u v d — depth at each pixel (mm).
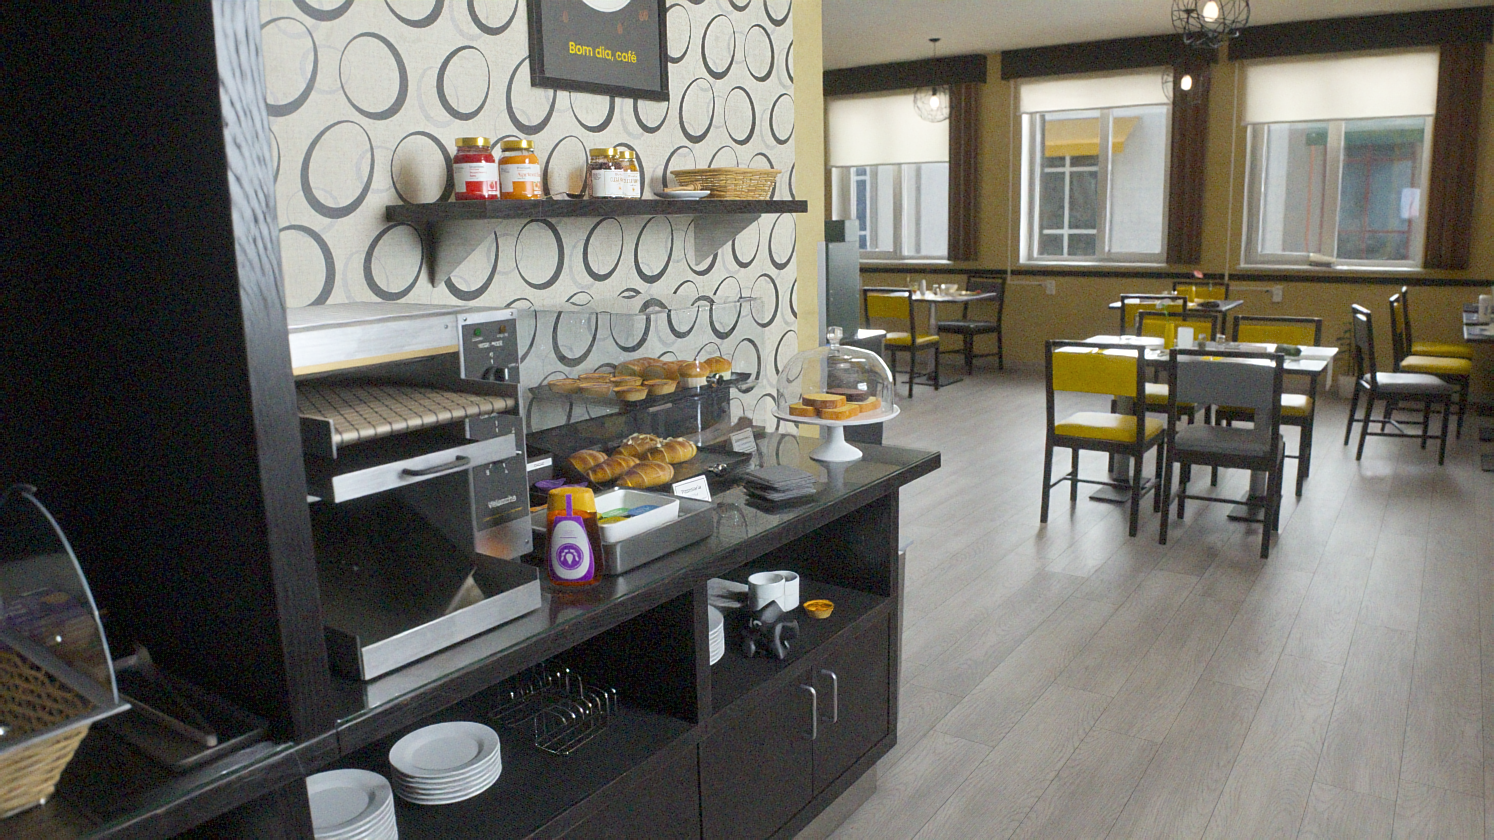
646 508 1675
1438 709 2802
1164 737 2724
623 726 1764
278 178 1571
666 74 2267
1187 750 2652
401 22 1722
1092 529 4560
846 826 2368
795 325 2836
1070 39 8229
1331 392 7810
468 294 1901
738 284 2598
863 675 2277
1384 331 7584
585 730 1752
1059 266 8977
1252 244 8214
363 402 1318
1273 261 8163
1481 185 7051
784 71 2677
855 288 5799
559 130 2048
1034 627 3494
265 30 1527
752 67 2560
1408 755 2570
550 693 1816
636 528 1591
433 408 1262
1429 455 5736
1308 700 2895
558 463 1890
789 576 2310
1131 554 4211
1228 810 2371
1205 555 4169
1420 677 3004
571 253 2109
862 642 2257
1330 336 7812
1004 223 9220
